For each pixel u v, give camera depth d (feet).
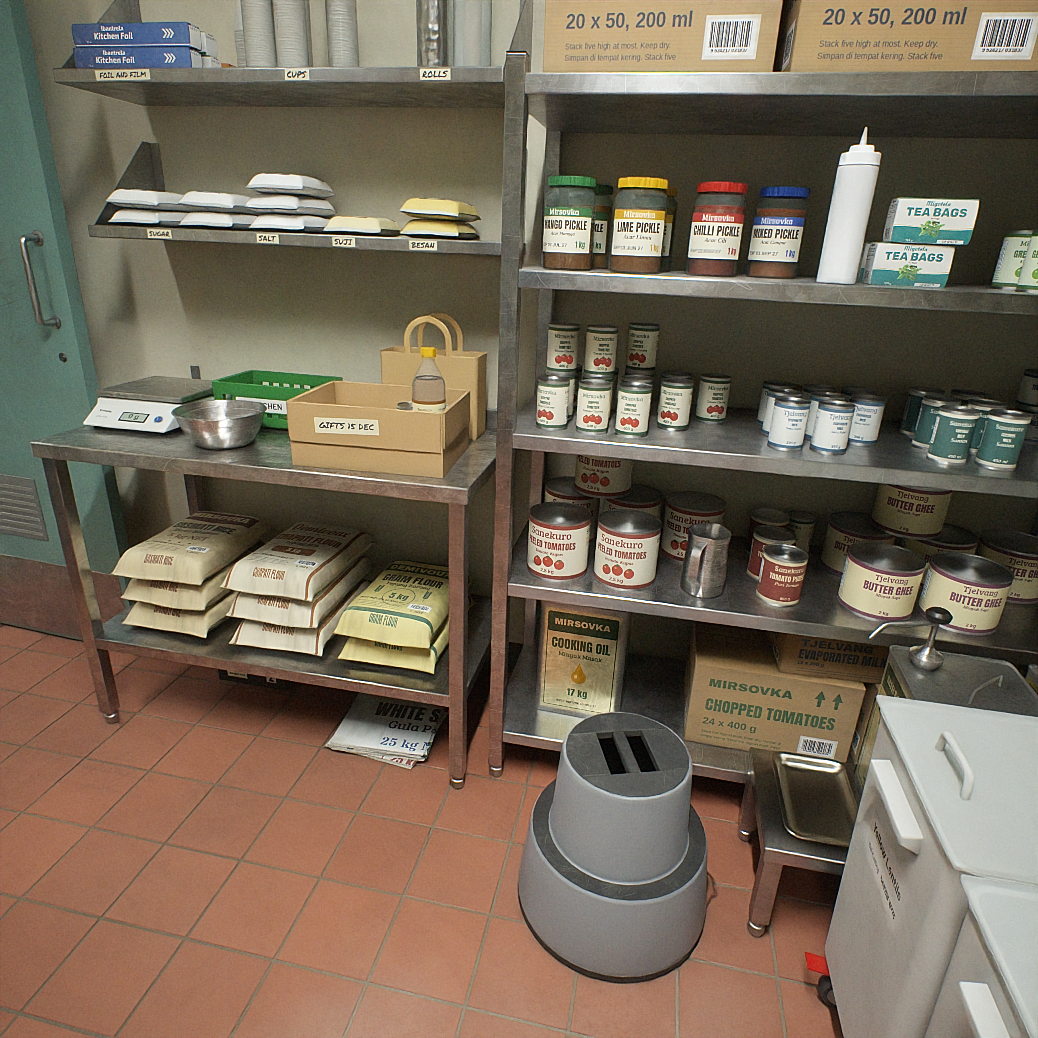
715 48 4.052
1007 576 4.923
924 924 3.021
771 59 4.011
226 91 5.448
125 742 6.423
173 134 6.316
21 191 6.028
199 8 5.886
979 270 5.414
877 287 4.171
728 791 6.140
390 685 5.766
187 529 6.700
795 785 5.035
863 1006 3.632
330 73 4.949
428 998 4.374
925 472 4.496
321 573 6.089
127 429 5.997
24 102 5.720
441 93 5.188
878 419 4.964
